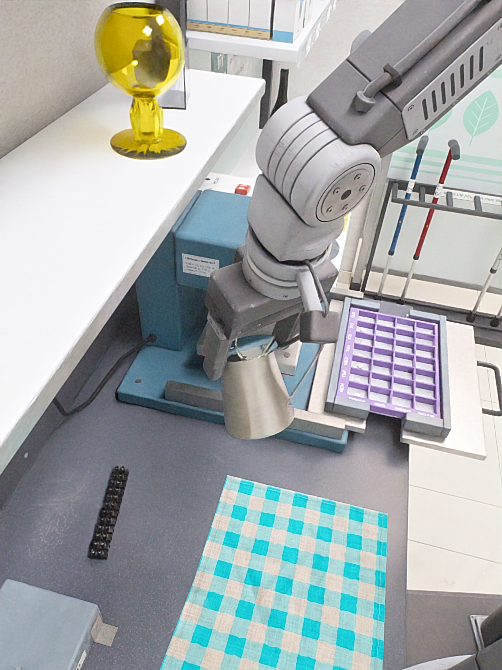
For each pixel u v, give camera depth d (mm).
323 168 313
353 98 313
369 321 1037
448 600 1331
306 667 633
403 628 672
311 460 849
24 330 409
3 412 351
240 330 449
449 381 933
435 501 1805
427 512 1773
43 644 593
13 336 404
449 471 1897
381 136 323
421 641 1258
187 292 924
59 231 515
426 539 1702
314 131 320
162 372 933
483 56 315
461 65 309
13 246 492
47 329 412
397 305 1157
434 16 300
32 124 672
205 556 724
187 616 667
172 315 909
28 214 534
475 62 315
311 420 832
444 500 1810
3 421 345
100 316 439
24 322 416
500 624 1175
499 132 2011
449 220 2299
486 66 326
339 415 862
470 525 1747
